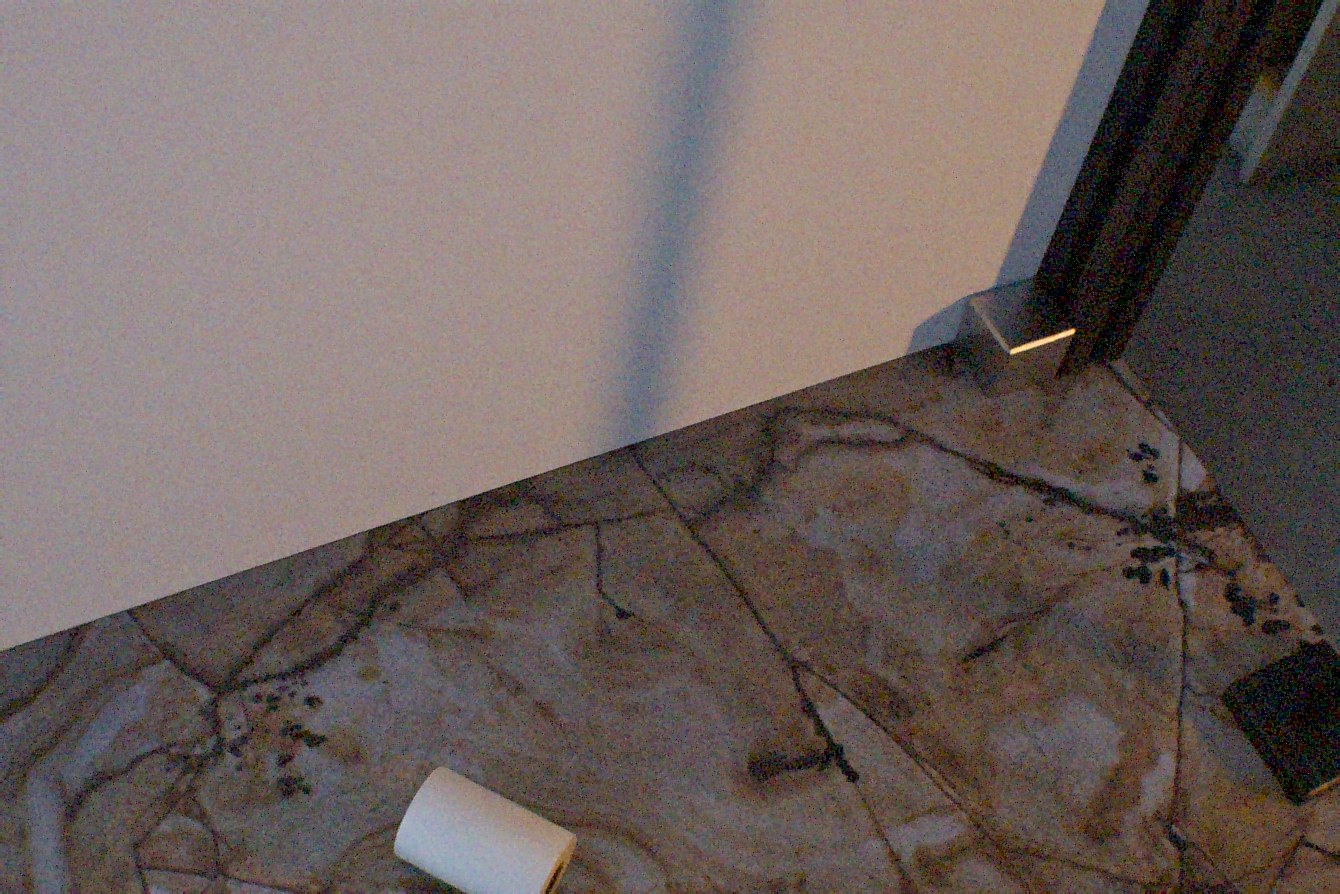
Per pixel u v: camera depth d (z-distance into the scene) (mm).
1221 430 1900
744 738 712
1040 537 790
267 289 597
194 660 699
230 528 698
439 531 751
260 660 704
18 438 595
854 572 766
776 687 728
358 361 652
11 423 587
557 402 736
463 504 760
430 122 570
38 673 686
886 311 801
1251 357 1971
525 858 630
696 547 763
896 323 813
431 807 636
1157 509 808
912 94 679
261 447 666
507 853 630
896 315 808
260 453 668
